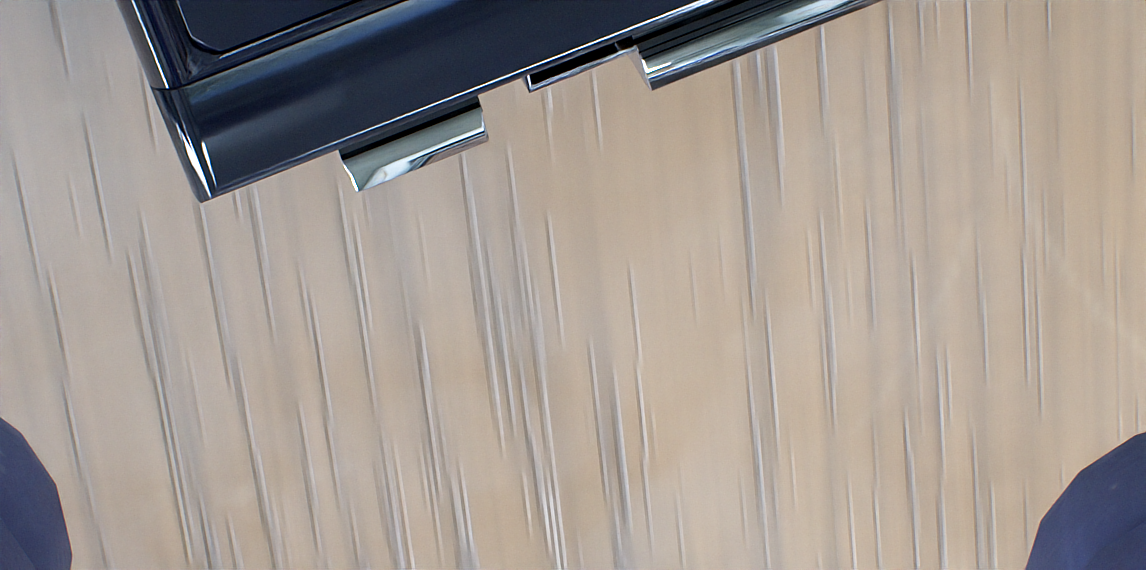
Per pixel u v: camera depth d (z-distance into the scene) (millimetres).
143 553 313
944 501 334
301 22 259
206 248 300
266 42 259
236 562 316
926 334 325
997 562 339
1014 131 317
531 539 324
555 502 322
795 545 332
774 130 310
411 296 308
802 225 315
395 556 320
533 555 324
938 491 333
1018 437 333
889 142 314
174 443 309
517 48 264
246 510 314
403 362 311
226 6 256
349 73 262
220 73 259
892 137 313
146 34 256
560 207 308
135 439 307
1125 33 315
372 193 302
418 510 319
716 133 308
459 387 314
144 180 296
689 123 307
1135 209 324
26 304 298
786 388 323
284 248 302
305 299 305
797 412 325
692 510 327
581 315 314
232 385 307
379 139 270
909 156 315
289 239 302
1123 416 335
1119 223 324
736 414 323
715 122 308
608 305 314
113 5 288
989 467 334
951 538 336
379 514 318
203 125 260
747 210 313
